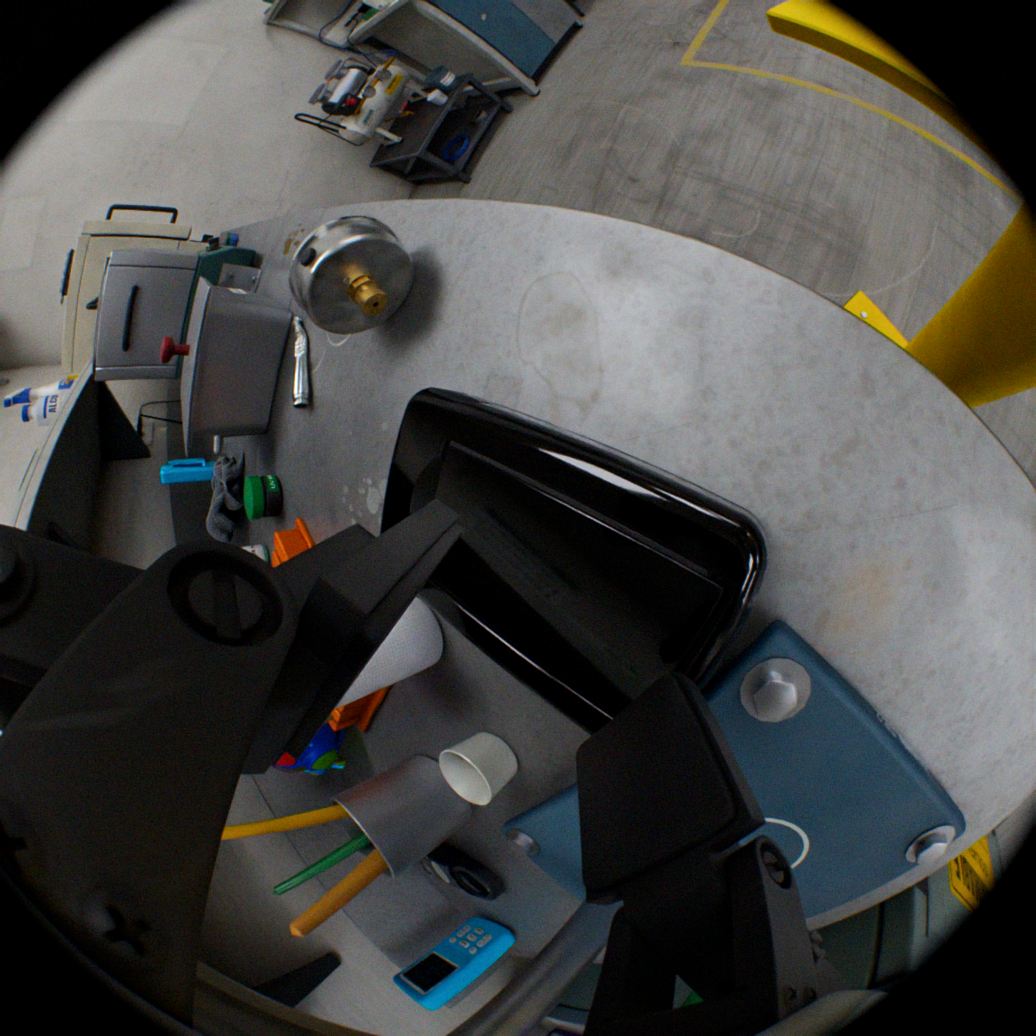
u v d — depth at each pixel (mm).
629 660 98
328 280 146
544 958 85
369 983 162
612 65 642
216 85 407
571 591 109
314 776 361
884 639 70
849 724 67
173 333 375
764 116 443
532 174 992
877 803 54
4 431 365
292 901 224
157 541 535
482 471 125
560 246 126
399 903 260
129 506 546
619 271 113
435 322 175
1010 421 253
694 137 616
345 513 251
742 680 91
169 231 476
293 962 151
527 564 118
